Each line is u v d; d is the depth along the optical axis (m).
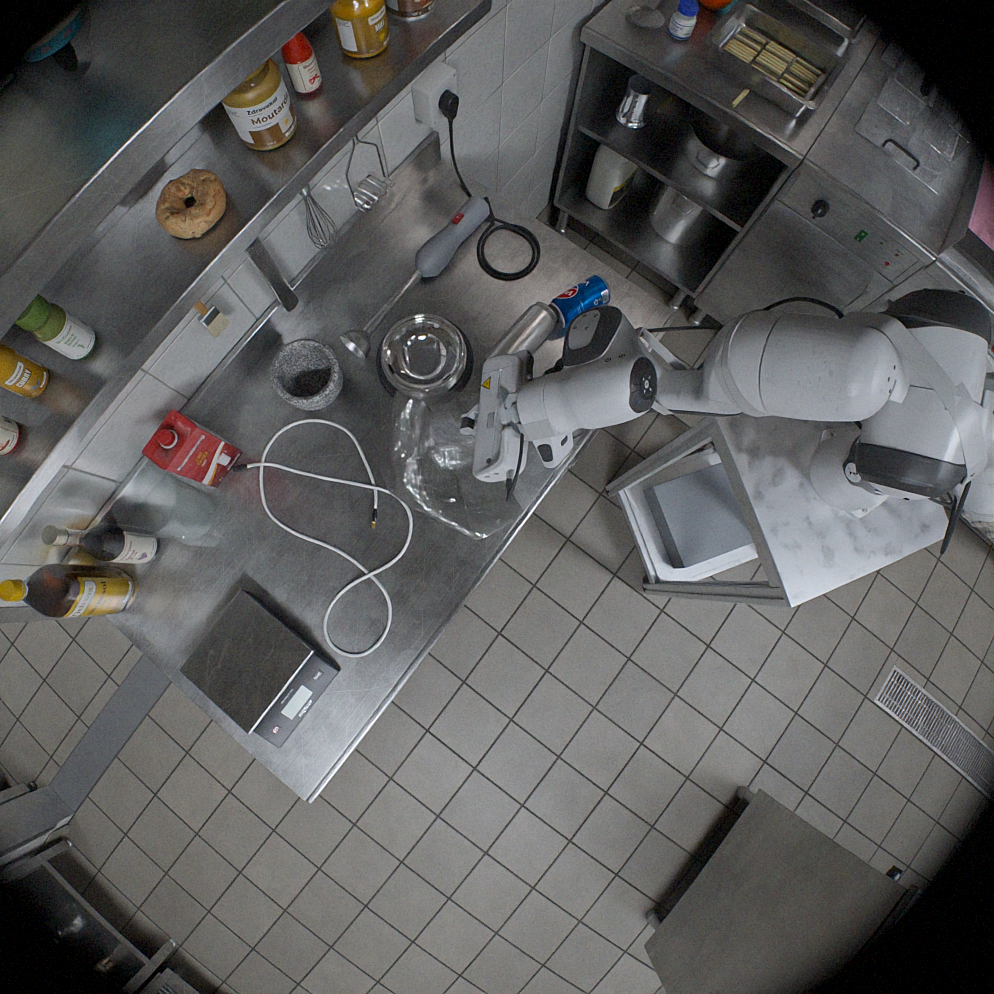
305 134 0.645
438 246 1.054
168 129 0.318
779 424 1.032
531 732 1.789
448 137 1.158
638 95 1.495
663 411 0.756
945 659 1.796
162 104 0.304
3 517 0.565
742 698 1.795
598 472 1.944
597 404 0.673
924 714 1.772
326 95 0.657
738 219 1.544
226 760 1.783
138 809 1.752
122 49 0.316
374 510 1.015
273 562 1.009
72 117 0.306
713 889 1.460
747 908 1.291
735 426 1.033
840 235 1.270
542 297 1.096
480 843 1.726
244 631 0.946
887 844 1.680
